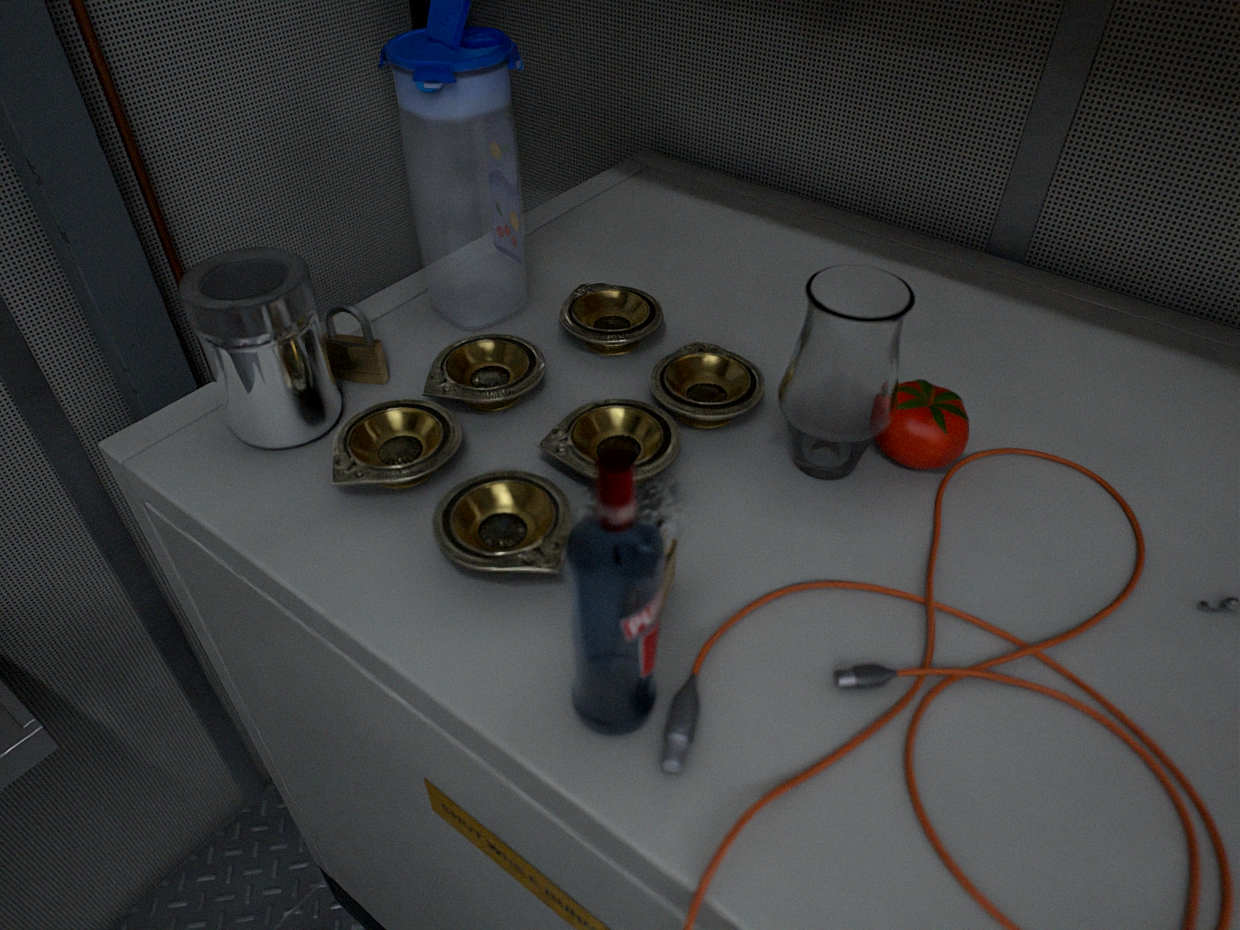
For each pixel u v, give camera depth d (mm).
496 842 482
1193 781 386
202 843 1260
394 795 571
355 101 956
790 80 783
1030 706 414
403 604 458
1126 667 431
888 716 406
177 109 805
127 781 1094
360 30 925
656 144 911
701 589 467
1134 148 648
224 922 1182
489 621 450
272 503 514
